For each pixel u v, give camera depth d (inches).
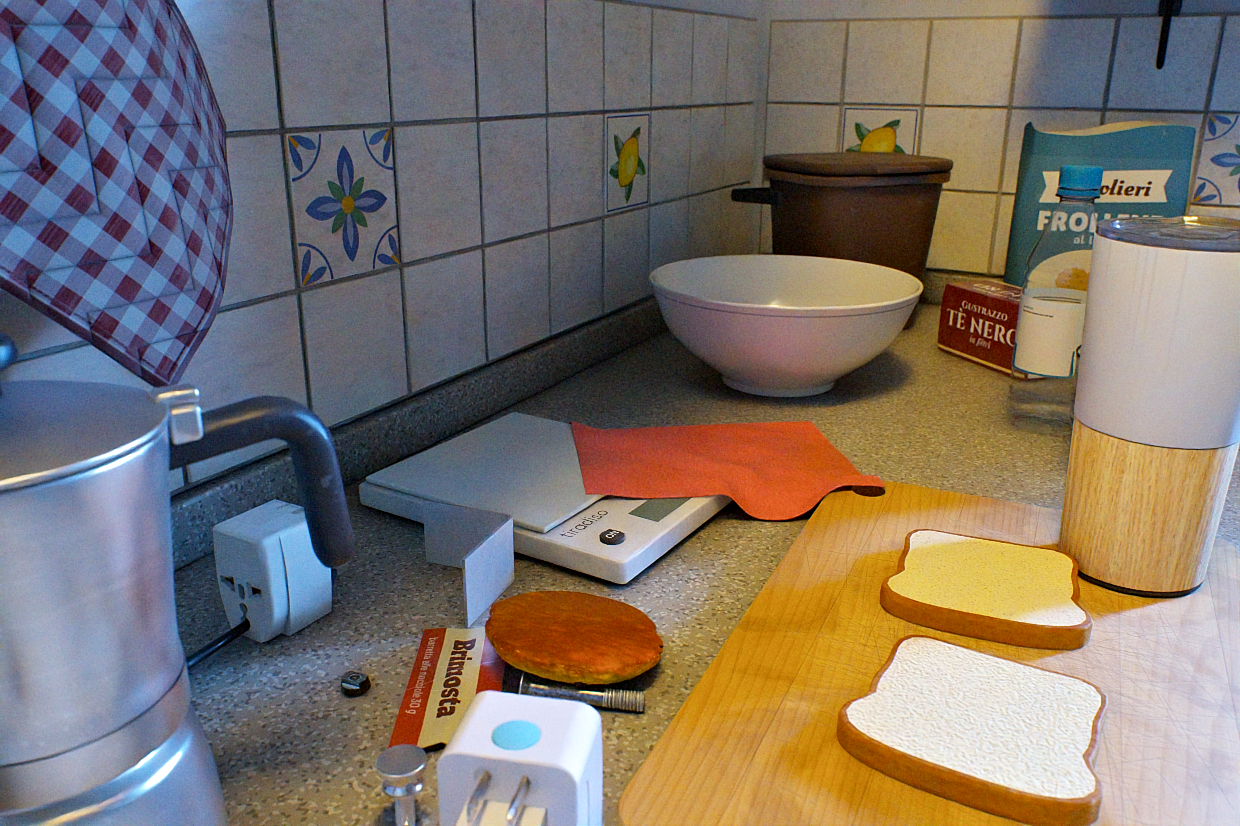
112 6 17.34
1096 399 20.39
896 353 41.57
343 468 27.45
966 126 47.69
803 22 49.90
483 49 30.55
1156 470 19.84
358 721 17.77
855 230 42.09
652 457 27.37
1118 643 19.10
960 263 49.58
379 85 26.80
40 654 10.84
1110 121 44.84
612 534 23.05
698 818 14.52
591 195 37.76
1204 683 17.86
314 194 25.38
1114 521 20.59
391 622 20.97
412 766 14.79
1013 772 14.82
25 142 16.26
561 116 35.11
